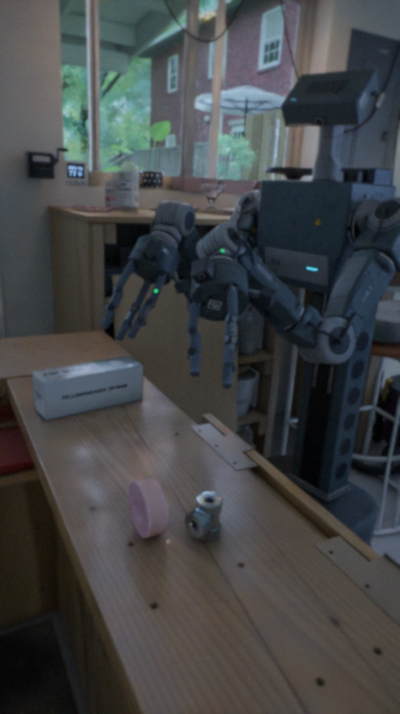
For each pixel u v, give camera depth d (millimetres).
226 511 672
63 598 1349
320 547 612
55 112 1837
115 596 524
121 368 961
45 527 1356
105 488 708
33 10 1708
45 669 1272
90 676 1127
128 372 970
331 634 492
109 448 816
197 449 828
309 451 1636
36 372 917
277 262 1351
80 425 887
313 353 1036
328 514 683
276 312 976
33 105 1797
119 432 870
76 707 1192
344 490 1657
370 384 2306
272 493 754
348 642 485
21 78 1754
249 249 931
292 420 2061
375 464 2360
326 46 2277
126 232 2102
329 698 430
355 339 1057
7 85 1741
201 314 878
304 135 2471
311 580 560
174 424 911
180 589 537
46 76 1787
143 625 491
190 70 2168
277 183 1298
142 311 1006
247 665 455
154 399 1013
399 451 2284
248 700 424
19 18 1697
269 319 981
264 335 2022
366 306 1067
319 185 1199
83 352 1260
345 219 1160
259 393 2101
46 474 734
